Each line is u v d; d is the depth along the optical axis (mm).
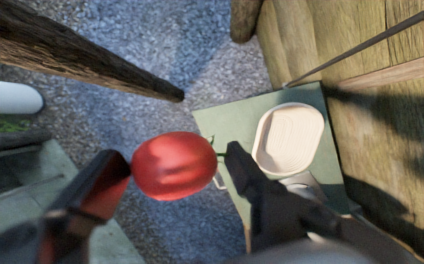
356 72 350
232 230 1297
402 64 240
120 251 1417
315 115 330
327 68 425
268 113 323
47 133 1105
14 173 1228
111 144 1127
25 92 957
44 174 1217
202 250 1379
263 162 395
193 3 863
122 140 1116
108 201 61
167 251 1397
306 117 357
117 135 1123
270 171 365
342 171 547
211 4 861
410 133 286
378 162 390
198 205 1244
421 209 323
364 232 51
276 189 60
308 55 490
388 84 298
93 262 1476
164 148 72
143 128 1081
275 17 592
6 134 911
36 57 240
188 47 929
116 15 904
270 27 653
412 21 205
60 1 885
